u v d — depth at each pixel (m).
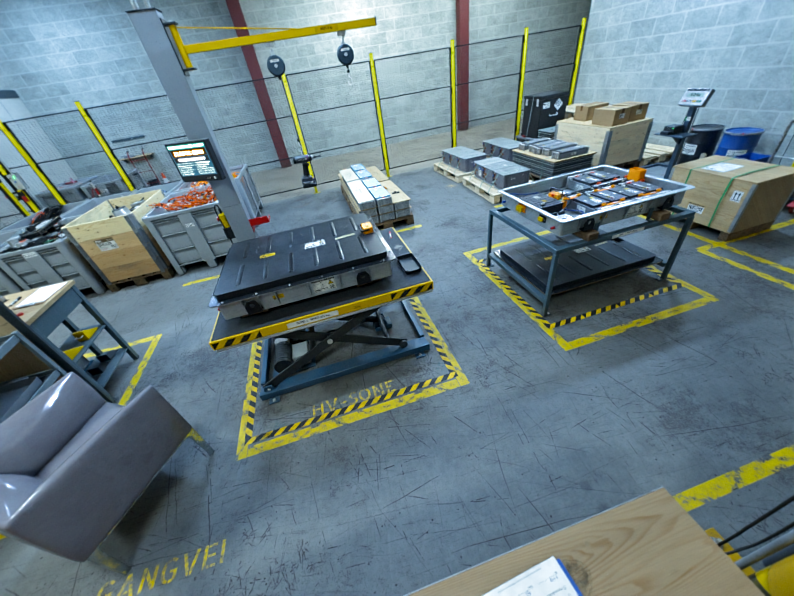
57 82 7.313
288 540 1.652
